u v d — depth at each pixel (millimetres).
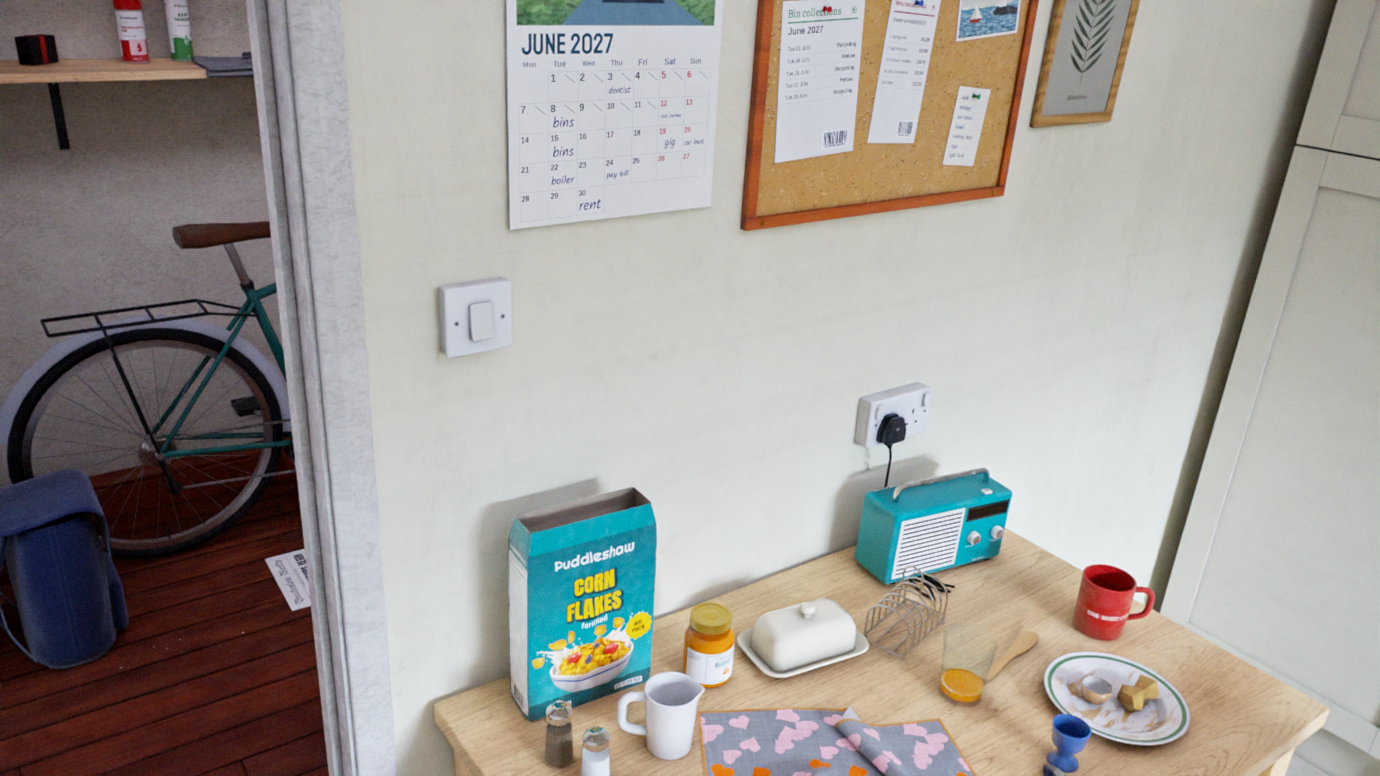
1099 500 2415
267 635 2754
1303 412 2331
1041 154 1823
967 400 1962
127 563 3014
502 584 1465
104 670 2594
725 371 1568
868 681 1549
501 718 1433
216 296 3185
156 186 2979
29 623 2523
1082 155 1894
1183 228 2194
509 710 1448
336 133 1094
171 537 3031
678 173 1376
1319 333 2271
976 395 1973
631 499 1457
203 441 3324
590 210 1317
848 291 1662
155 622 2777
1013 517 2216
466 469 1359
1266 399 2391
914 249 1718
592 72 1250
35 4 2664
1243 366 2411
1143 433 2422
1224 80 2079
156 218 3009
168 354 3165
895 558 1745
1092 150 1906
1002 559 1880
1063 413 2181
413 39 1119
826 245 1596
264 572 3012
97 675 2576
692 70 1332
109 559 2721
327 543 1295
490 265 1272
